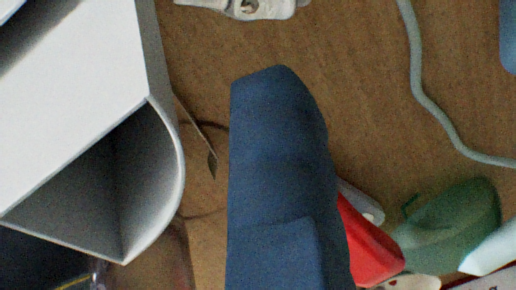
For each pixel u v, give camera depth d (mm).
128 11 179
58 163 168
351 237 382
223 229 439
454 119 400
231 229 134
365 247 390
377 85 355
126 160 239
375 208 443
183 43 297
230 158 153
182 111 334
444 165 442
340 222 149
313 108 175
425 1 313
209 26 293
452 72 362
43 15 217
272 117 159
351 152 402
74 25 198
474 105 393
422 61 348
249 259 124
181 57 304
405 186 452
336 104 360
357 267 402
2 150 193
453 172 452
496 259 433
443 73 361
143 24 178
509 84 384
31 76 202
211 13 287
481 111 400
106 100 166
